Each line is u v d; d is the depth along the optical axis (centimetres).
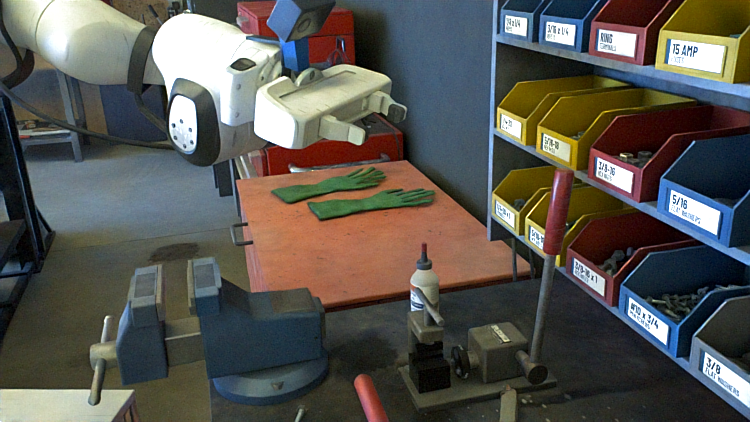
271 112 71.7
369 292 128.6
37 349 290.4
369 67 261.0
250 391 97.7
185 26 83.3
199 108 82.8
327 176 197.5
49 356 284.8
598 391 98.0
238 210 413.9
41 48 93.7
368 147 219.2
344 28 233.0
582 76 113.7
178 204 452.7
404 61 218.3
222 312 95.6
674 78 72.2
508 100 111.8
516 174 117.8
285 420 94.3
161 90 627.0
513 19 102.8
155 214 436.5
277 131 72.0
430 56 194.6
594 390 98.2
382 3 234.1
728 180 77.1
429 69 196.7
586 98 99.9
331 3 77.2
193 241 392.1
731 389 69.3
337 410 95.8
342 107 76.2
